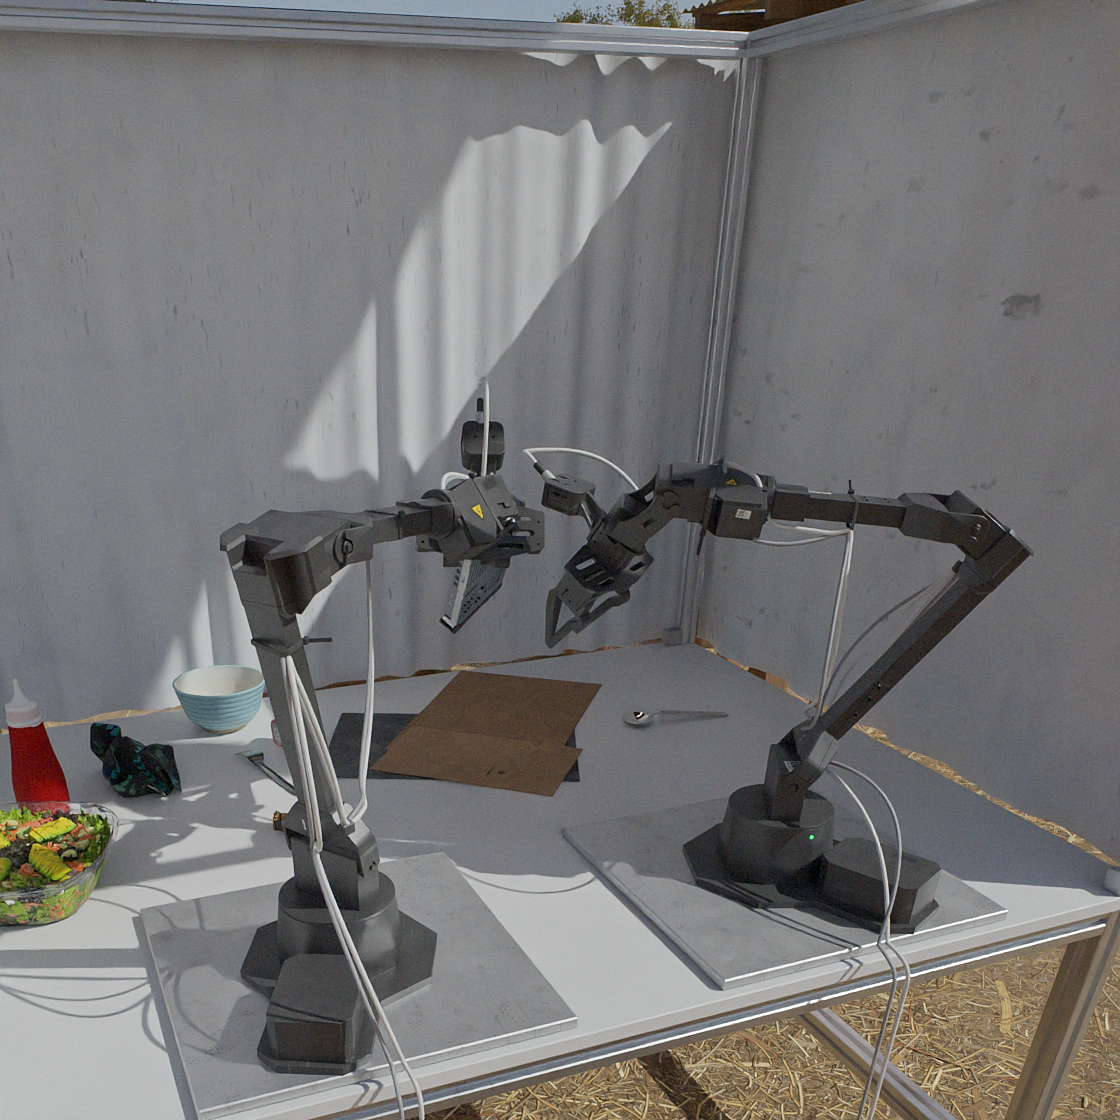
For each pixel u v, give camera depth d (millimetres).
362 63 1499
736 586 1969
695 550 2014
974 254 1376
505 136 1604
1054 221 1263
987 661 1501
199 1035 1062
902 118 1447
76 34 1373
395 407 1733
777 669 1942
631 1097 2078
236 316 1601
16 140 1409
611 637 2099
